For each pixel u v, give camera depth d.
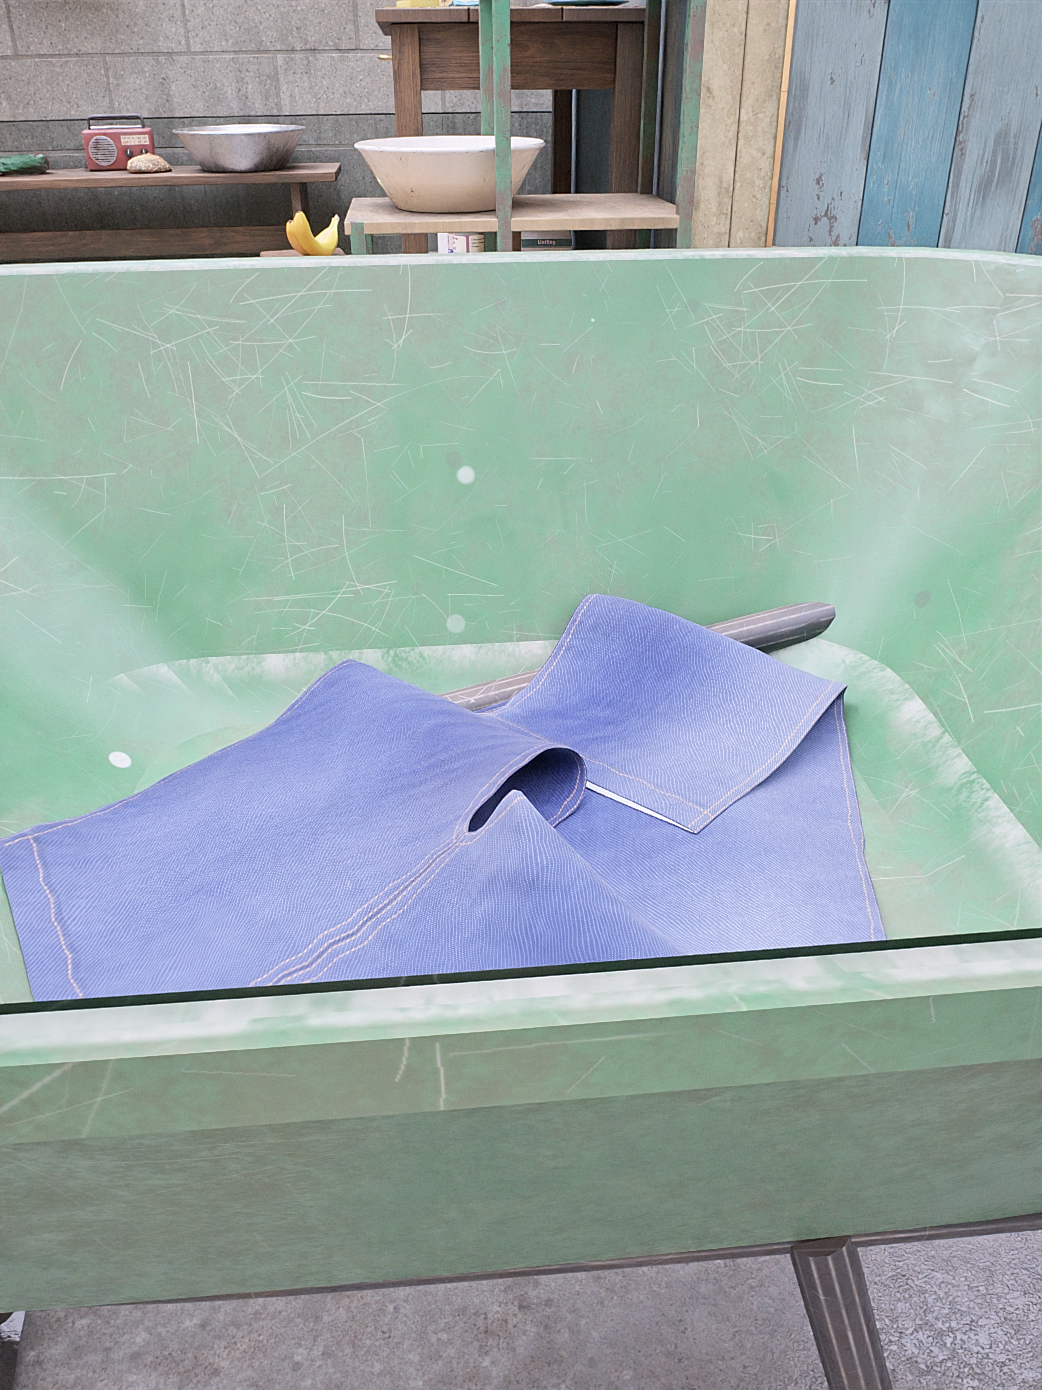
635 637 0.635
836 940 0.462
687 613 0.672
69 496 0.631
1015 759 0.523
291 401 0.635
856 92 1.778
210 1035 0.128
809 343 0.657
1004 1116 0.226
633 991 0.135
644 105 1.906
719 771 0.563
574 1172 0.230
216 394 0.631
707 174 1.845
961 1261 0.696
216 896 0.490
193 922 0.482
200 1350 0.650
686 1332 0.658
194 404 0.630
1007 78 1.787
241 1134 0.185
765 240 1.910
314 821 0.509
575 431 0.651
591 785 0.552
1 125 2.947
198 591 0.644
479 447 0.648
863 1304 0.351
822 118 1.793
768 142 1.828
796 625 0.661
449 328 0.637
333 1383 0.634
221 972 0.454
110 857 0.519
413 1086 0.133
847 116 1.795
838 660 0.655
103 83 2.921
